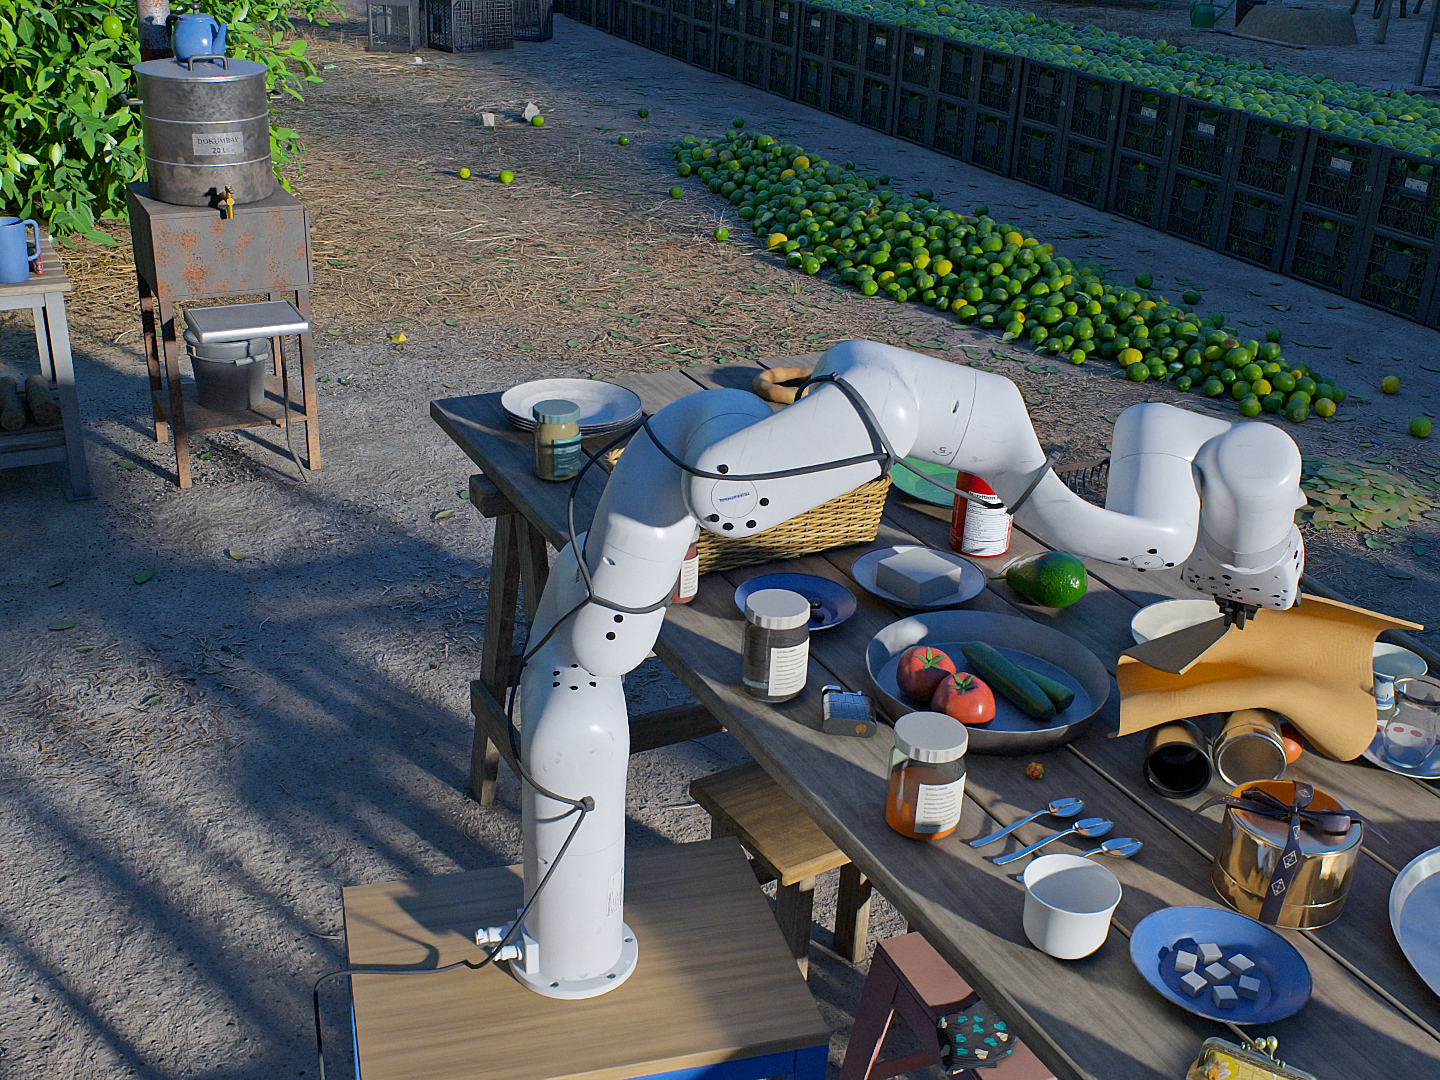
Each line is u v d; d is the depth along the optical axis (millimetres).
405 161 7542
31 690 3060
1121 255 6527
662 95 9577
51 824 2674
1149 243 6740
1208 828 1542
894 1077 2226
